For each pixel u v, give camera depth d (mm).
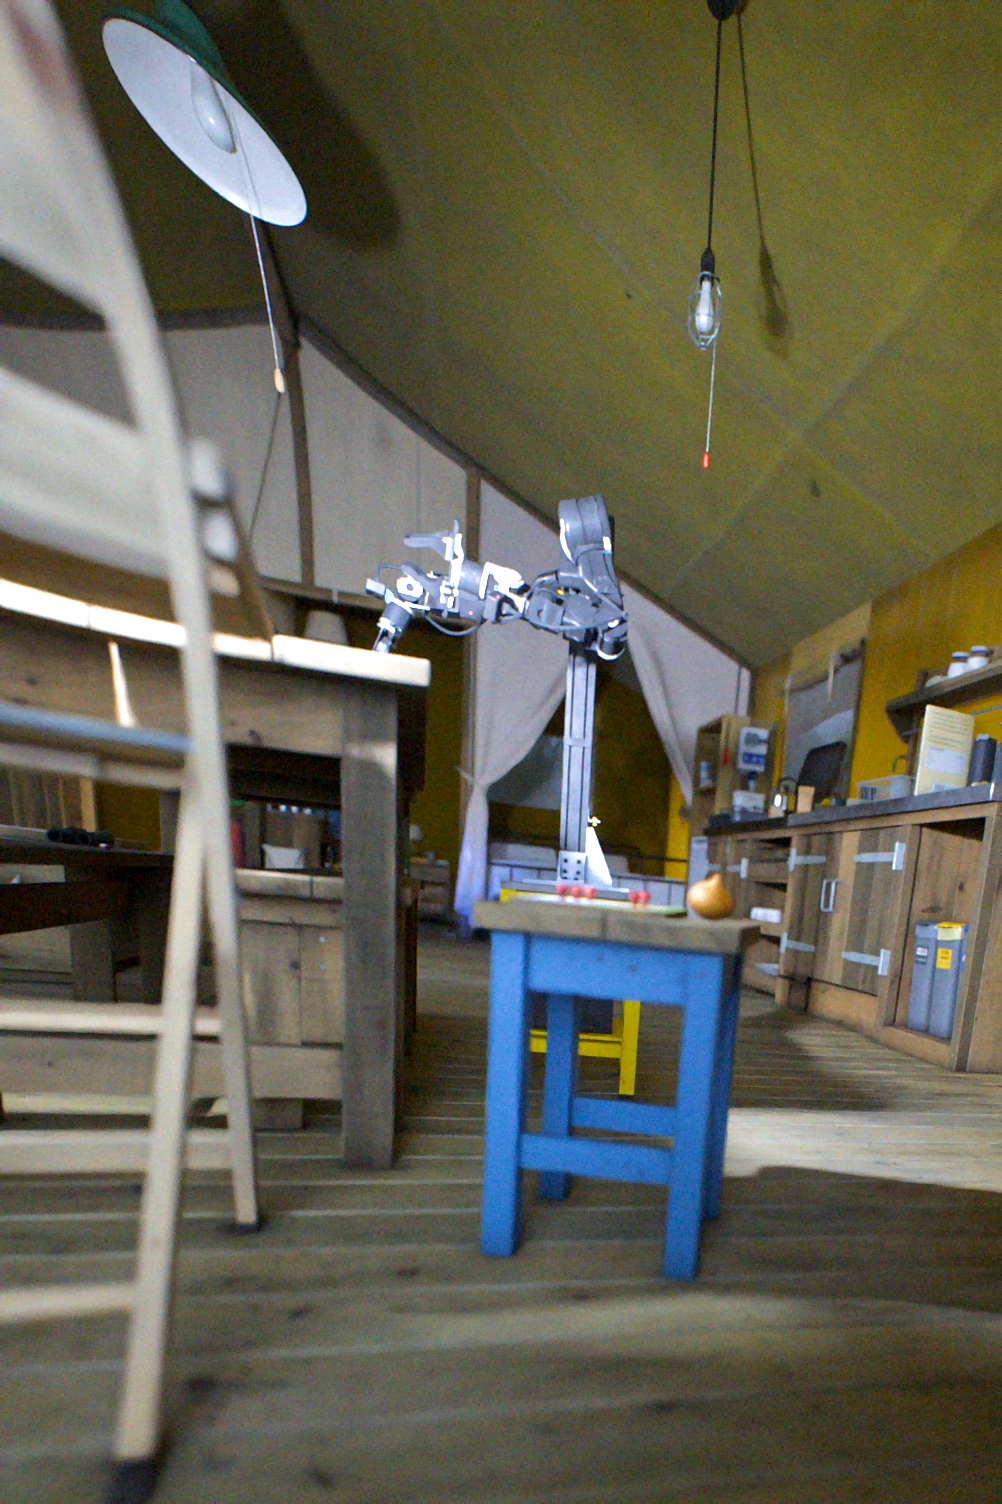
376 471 6049
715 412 4331
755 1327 1098
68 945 3116
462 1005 3544
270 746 1381
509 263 4242
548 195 3854
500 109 3730
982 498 3955
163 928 2775
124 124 4834
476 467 6189
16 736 933
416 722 1691
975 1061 3072
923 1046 3247
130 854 2257
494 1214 1219
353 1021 1480
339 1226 1291
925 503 4163
